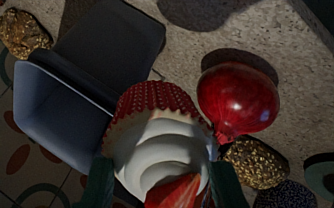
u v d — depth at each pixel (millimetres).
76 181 569
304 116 324
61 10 425
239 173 391
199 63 353
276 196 397
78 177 573
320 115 312
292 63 288
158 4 325
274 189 406
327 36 271
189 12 311
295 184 404
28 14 467
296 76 295
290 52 281
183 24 326
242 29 291
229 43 310
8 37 485
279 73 303
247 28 287
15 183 513
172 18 328
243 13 279
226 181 139
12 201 505
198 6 300
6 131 536
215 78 289
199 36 325
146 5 335
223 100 278
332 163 331
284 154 383
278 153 388
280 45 281
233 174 143
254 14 274
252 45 297
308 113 318
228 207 125
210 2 289
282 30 270
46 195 532
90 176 151
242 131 284
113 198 594
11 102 559
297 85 302
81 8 399
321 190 375
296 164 384
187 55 354
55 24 457
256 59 306
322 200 406
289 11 255
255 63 310
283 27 268
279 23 267
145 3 334
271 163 374
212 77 292
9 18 481
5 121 541
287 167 378
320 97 297
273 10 262
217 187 138
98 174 150
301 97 309
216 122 290
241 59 316
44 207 524
